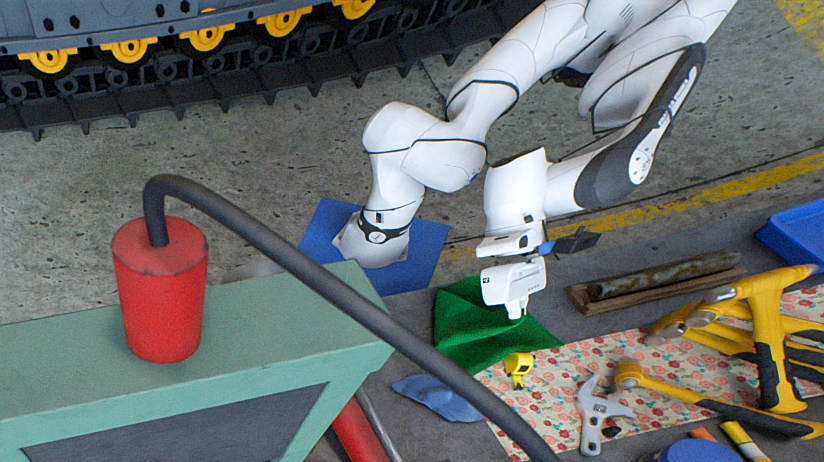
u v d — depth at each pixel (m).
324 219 1.598
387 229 1.411
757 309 1.117
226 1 2.367
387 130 1.219
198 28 2.393
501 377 1.204
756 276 1.097
